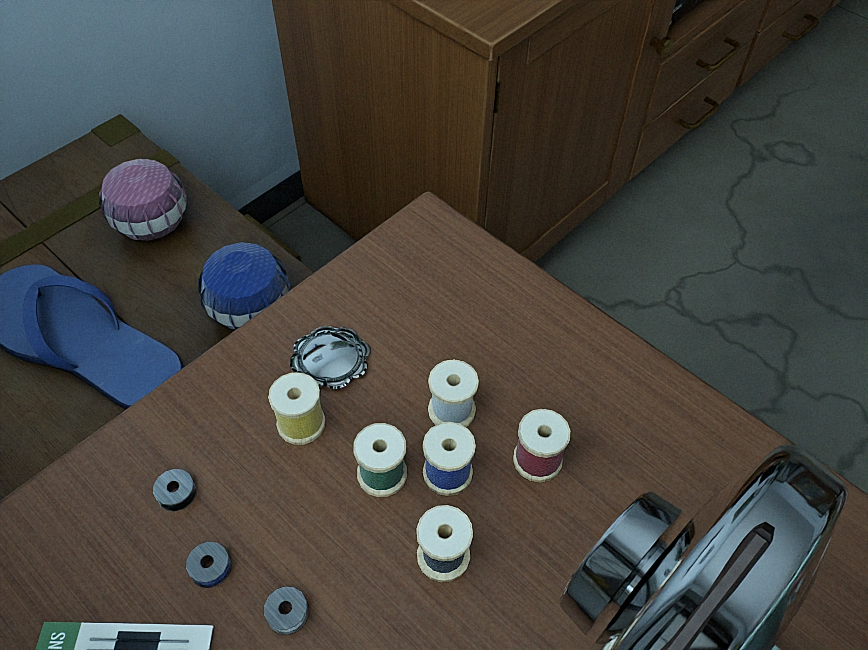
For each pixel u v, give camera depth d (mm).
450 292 519
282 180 1557
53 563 413
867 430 1335
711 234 1582
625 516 213
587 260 1538
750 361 1410
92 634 391
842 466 1296
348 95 1194
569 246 1558
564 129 1206
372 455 415
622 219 1601
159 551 418
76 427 818
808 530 179
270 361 486
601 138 1328
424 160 1154
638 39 1216
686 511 435
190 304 911
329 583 409
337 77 1187
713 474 448
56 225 974
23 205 994
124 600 403
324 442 455
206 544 411
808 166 1697
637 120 1385
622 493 440
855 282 1517
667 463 451
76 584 407
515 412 468
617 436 461
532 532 427
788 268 1534
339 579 410
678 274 1522
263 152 1474
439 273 528
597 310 513
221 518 428
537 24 947
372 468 411
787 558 174
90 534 422
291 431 444
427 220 555
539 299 517
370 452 416
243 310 842
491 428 462
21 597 403
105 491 436
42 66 1073
